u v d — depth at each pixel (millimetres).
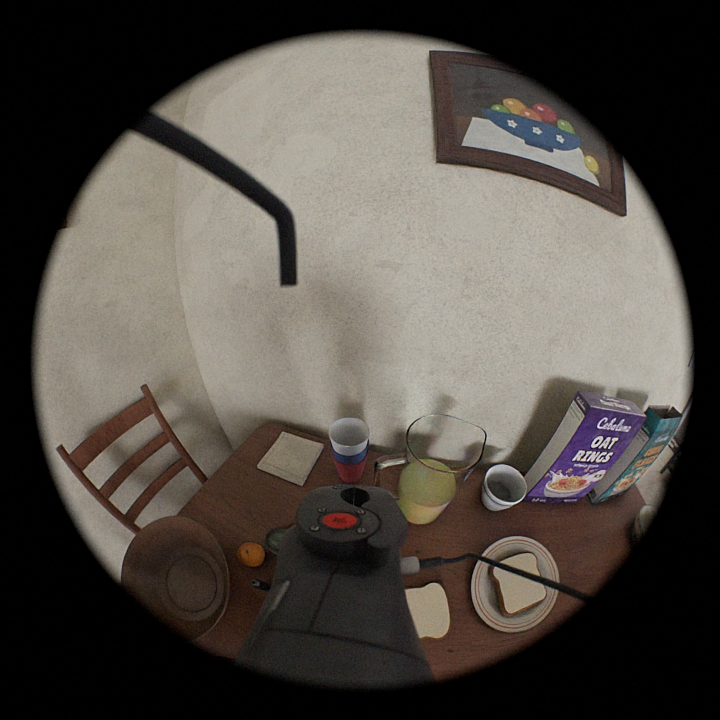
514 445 434
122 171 188
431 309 371
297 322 468
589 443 232
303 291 431
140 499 339
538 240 251
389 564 67
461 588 205
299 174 316
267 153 302
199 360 677
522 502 340
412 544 302
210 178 354
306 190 330
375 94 197
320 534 75
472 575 215
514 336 339
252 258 430
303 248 388
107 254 265
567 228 217
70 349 208
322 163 297
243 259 437
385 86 182
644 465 175
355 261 373
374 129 241
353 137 258
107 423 299
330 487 154
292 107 234
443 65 116
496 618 130
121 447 364
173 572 164
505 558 224
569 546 200
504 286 310
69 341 203
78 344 232
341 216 341
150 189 309
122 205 247
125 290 358
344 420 431
